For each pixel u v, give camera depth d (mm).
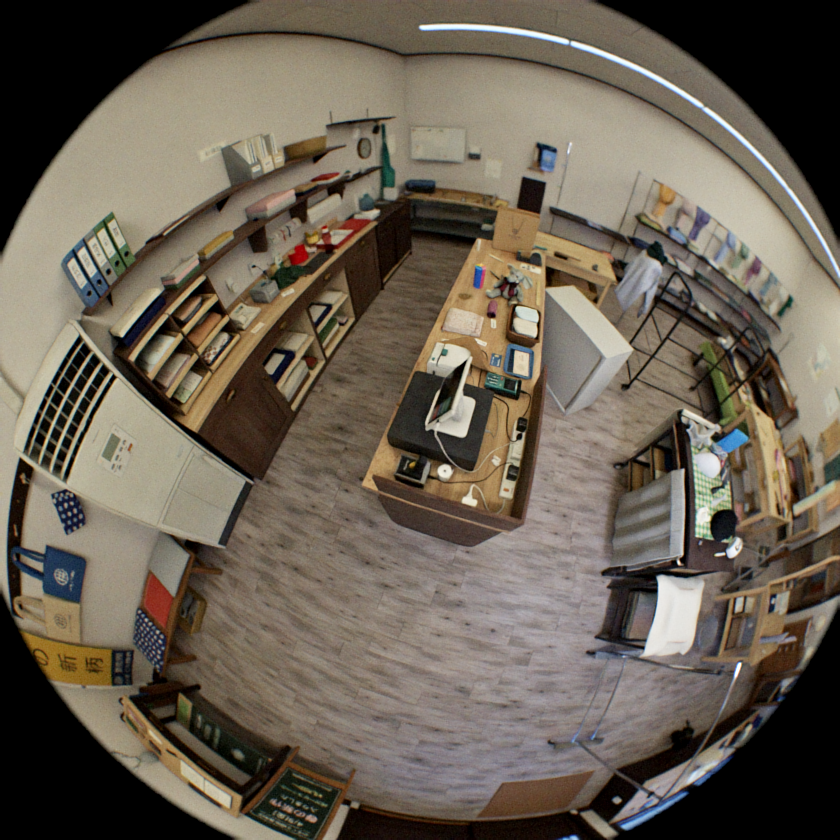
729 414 1834
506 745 992
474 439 1054
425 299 2994
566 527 1812
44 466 343
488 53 1126
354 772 827
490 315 1526
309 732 1028
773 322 1792
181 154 617
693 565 856
